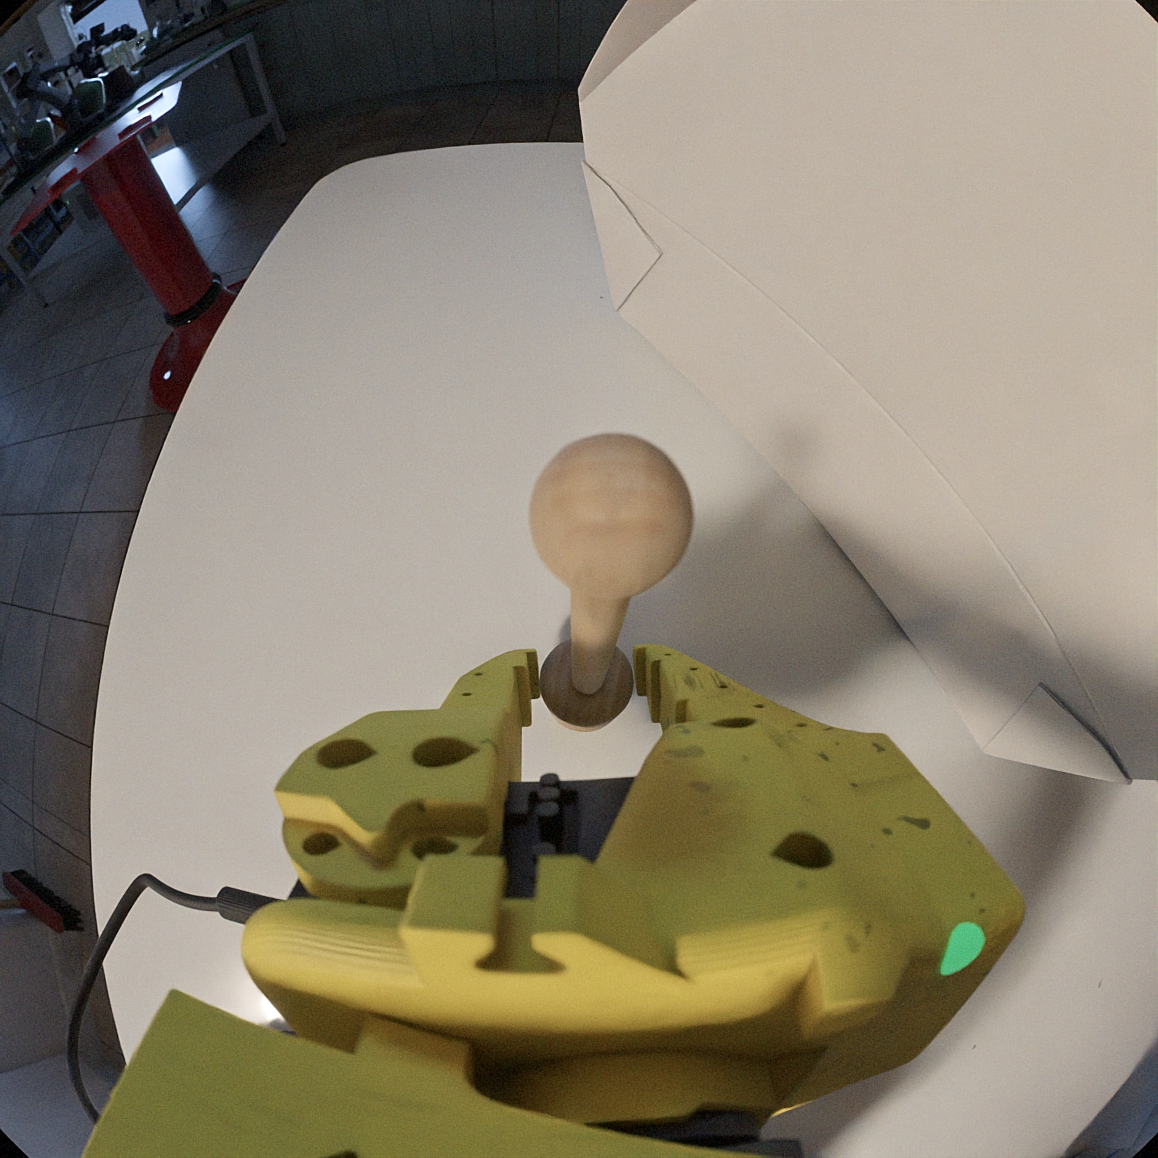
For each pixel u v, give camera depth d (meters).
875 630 0.145
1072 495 0.061
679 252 0.121
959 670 0.123
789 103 0.058
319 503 0.156
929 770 0.131
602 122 0.100
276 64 1.298
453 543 0.152
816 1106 0.093
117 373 1.178
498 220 0.204
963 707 0.130
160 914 0.109
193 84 1.199
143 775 0.124
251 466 0.160
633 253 0.137
